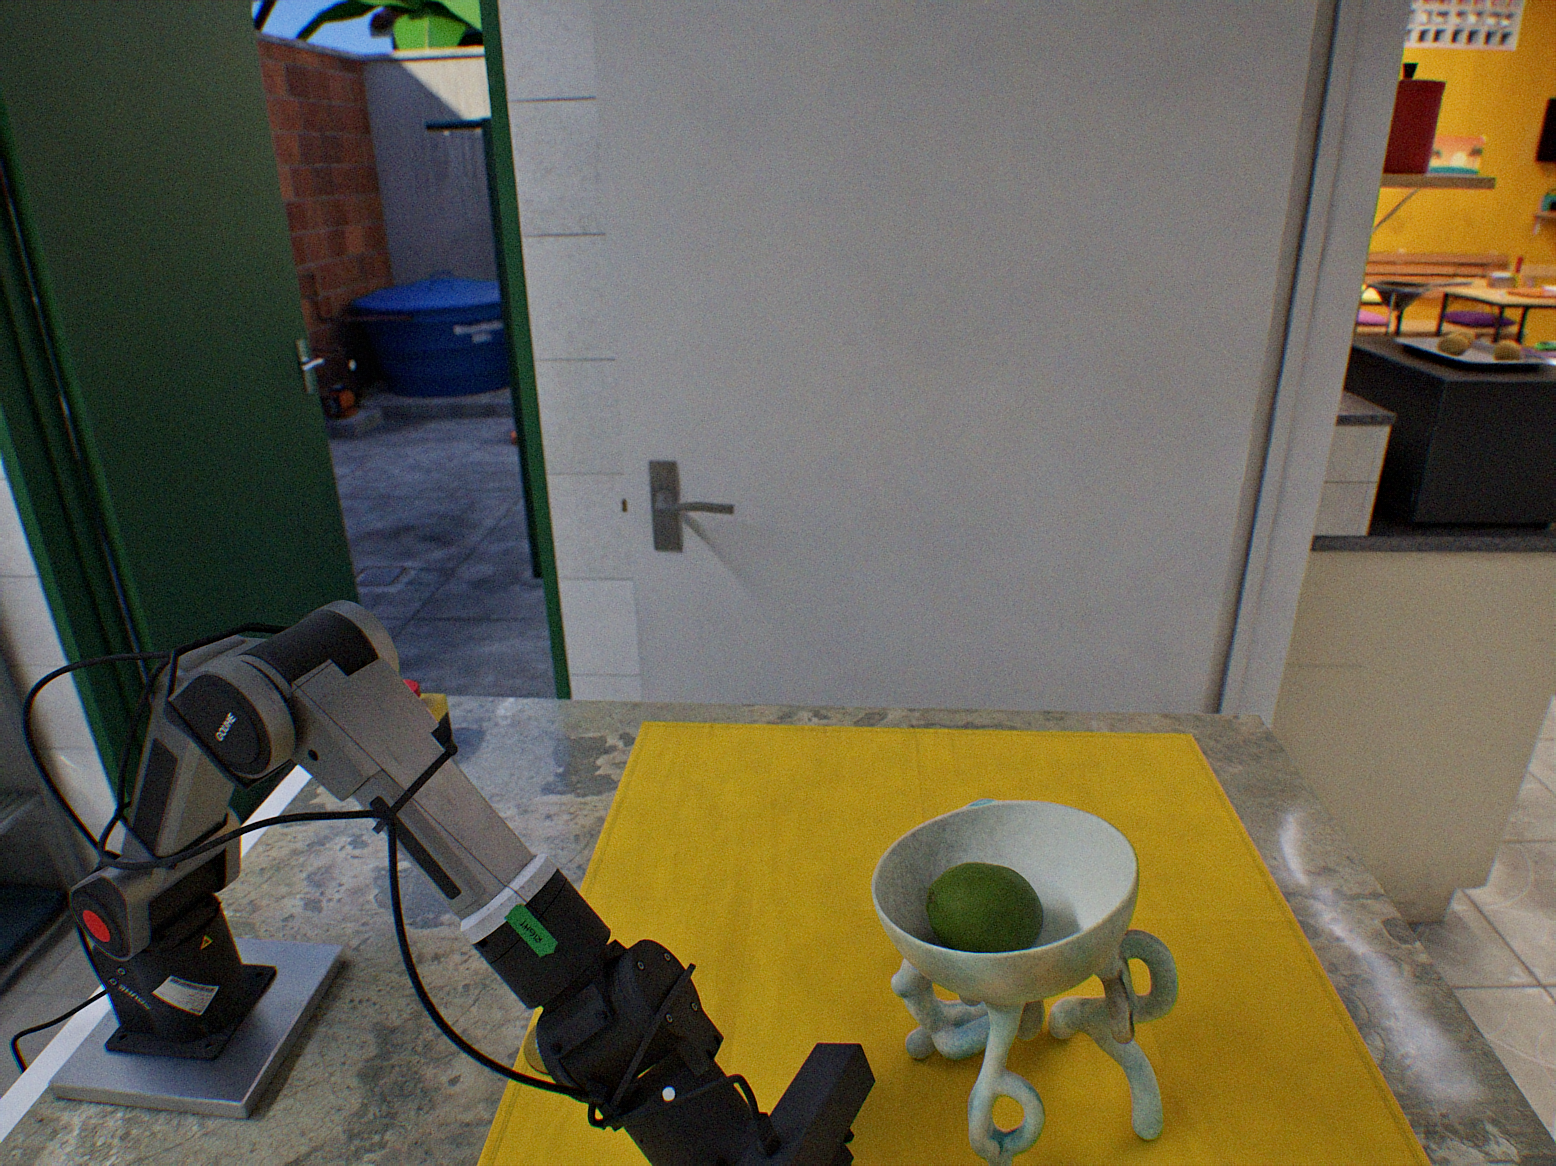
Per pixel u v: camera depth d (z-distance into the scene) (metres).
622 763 1.054
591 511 1.750
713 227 1.400
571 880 0.881
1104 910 0.590
